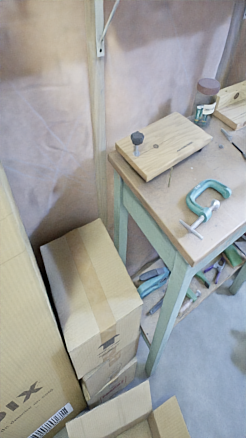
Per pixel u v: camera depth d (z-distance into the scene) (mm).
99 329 564
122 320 591
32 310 407
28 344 461
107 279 645
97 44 532
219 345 1200
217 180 615
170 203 566
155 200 572
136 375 1125
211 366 1143
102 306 598
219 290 1381
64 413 887
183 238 502
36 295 391
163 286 1129
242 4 735
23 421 679
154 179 619
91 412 785
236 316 1288
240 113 790
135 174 632
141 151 628
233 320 1275
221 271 1173
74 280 644
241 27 782
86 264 672
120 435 988
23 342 446
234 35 786
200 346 1199
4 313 367
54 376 631
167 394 1077
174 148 631
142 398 847
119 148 647
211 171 637
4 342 408
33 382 572
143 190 594
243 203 563
